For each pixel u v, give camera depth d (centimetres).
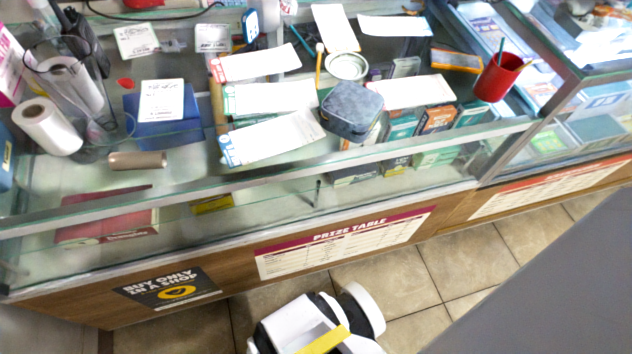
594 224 10.2
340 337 50.3
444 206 100.9
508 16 73.5
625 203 10.6
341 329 51.9
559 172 106.9
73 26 55.5
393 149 62.2
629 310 7.0
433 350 8.1
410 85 71.1
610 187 151.3
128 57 68.7
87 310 85.0
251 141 59.8
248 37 72.7
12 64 56.2
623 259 8.4
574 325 7.2
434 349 8.1
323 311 62.2
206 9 78.5
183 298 100.4
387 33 81.3
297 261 103.3
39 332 78.5
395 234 110.6
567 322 7.3
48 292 69.4
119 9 76.9
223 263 85.7
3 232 48.3
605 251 8.9
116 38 71.5
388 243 117.6
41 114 49.1
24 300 69.2
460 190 92.9
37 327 78.2
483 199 107.0
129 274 74.0
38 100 50.5
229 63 70.4
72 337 90.4
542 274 9.0
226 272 92.3
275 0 72.4
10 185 50.6
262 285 114.9
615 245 9.0
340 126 59.7
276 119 63.1
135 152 53.0
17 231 49.1
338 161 59.9
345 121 58.0
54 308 77.5
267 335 59.7
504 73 64.5
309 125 62.6
